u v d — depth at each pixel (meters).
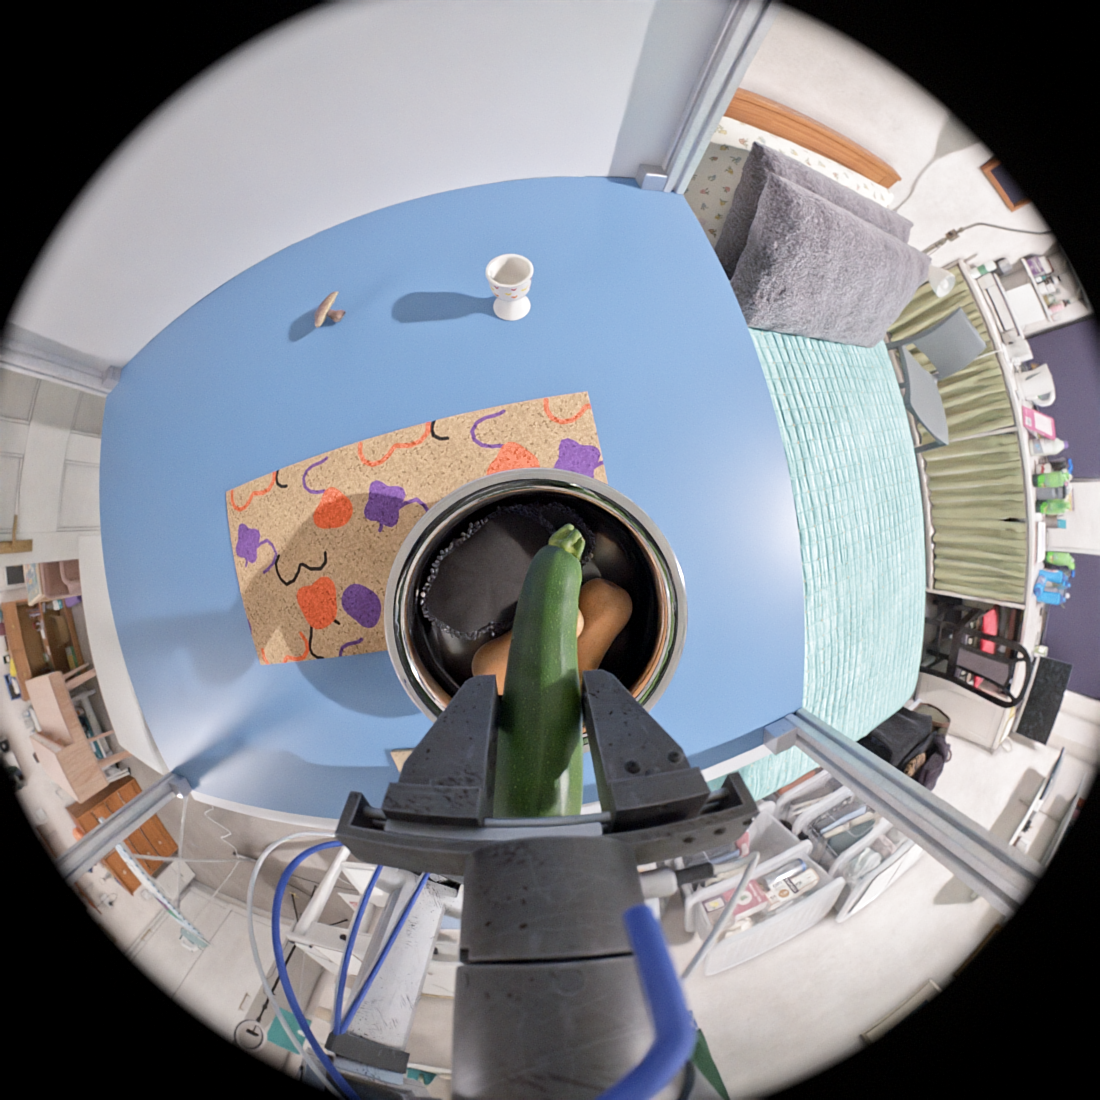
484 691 0.157
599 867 0.068
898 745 1.016
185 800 1.039
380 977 0.109
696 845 0.089
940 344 0.741
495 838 0.087
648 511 0.387
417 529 0.262
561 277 0.366
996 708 0.764
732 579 0.399
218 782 0.364
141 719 0.464
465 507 0.269
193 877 1.210
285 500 0.354
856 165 0.347
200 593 0.352
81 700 0.887
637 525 0.276
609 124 0.248
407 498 0.365
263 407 0.348
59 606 0.903
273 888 1.274
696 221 0.371
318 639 0.365
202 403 0.336
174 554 0.344
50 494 0.303
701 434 0.387
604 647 0.332
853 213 0.368
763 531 0.399
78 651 1.025
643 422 0.382
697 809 0.096
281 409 0.350
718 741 0.411
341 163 0.224
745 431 0.391
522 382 0.371
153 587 0.341
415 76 0.127
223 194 0.164
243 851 1.247
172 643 0.349
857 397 0.735
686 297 0.377
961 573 1.144
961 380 0.876
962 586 1.141
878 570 0.765
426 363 0.362
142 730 0.464
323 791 0.378
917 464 1.399
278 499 0.353
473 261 0.357
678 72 0.139
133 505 0.329
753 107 0.290
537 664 0.170
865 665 0.781
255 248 0.294
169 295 0.256
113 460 0.316
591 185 0.358
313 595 0.363
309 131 0.149
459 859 0.081
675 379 0.382
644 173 0.330
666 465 0.386
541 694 0.162
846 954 0.376
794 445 0.724
